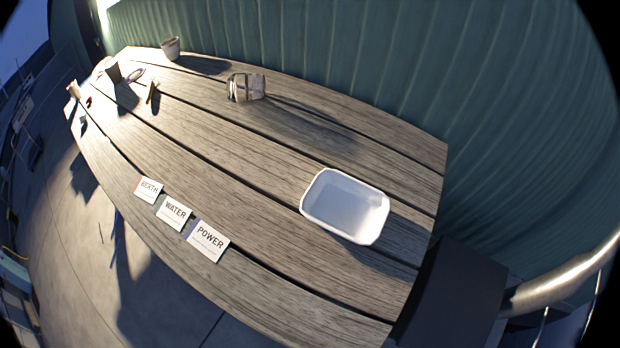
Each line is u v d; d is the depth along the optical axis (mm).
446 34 353
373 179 495
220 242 416
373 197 459
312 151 530
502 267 491
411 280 377
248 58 728
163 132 566
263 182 487
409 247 414
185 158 517
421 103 548
